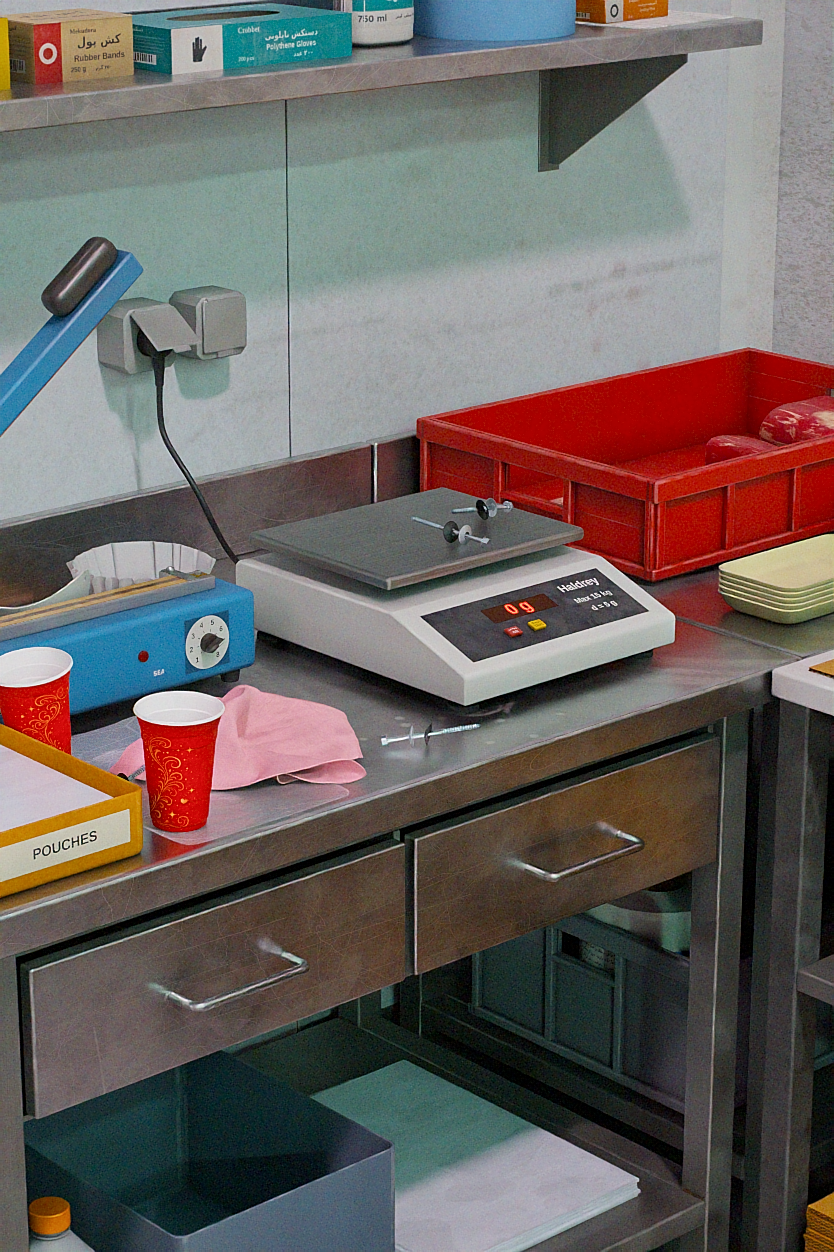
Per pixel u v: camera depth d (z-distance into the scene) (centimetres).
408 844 273.4
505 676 284.3
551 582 299.0
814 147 375.8
